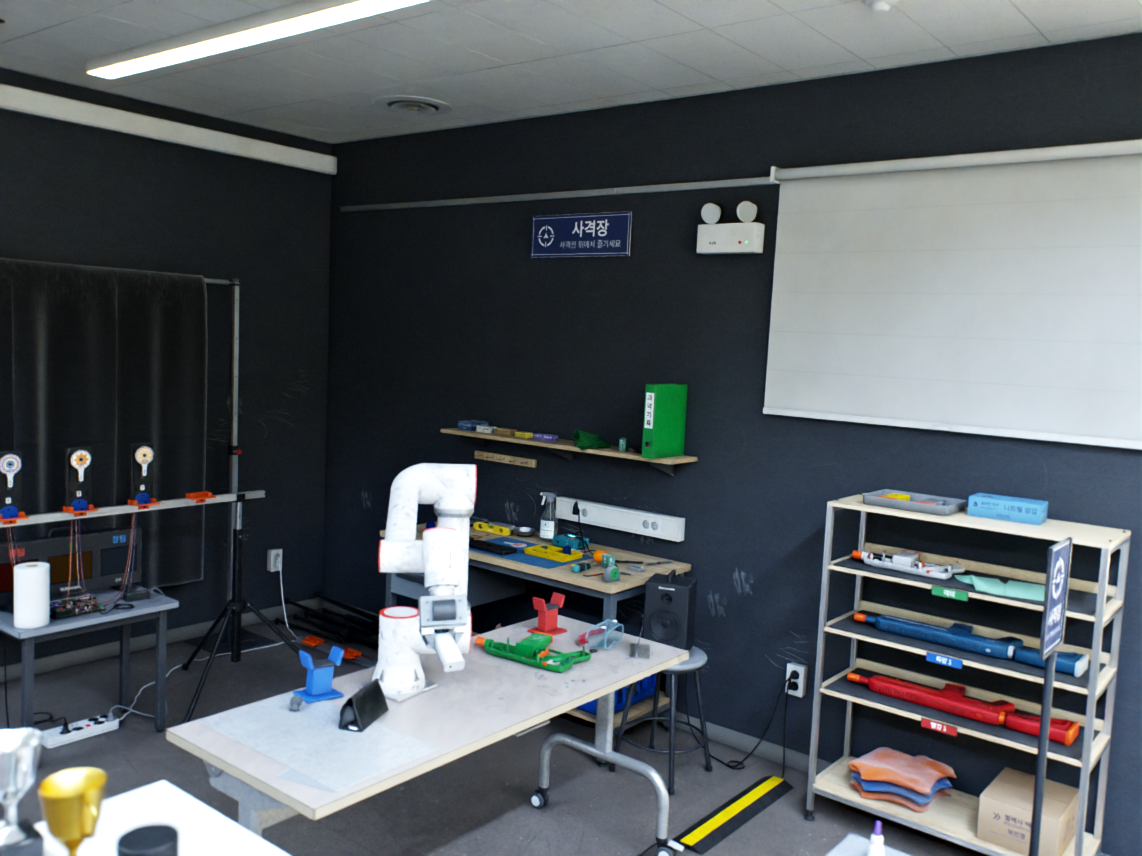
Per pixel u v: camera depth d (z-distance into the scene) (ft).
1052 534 10.198
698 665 12.579
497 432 15.909
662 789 10.752
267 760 7.563
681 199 14.098
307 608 18.371
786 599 13.346
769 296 13.298
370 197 18.329
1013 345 11.339
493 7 10.565
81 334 14.796
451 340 17.165
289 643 15.355
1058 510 11.179
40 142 14.894
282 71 13.710
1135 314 10.574
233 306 16.907
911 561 11.556
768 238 13.269
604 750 11.215
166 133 16.219
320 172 18.770
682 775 12.987
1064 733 10.423
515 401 16.287
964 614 11.881
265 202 17.941
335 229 19.014
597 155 14.999
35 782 12.047
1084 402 10.906
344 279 18.916
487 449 16.740
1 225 14.585
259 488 18.421
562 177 15.445
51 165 15.043
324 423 19.435
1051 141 11.058
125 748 13.067
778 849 11.227
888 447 12.366
